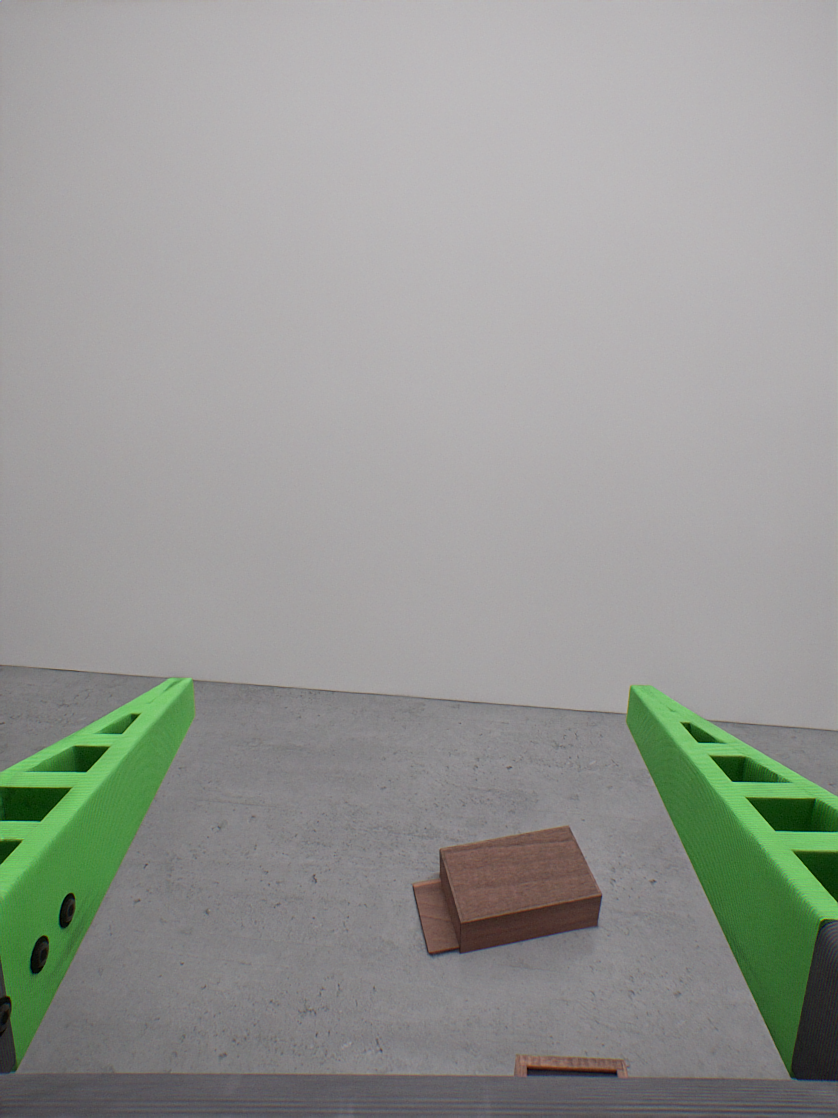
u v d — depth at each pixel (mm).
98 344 546
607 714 650
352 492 579
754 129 433
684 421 520
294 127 462
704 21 412
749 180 445
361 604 629
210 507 602
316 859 521
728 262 468
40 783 95
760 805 96
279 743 621
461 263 488
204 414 563
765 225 455
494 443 545
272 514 598
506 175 460
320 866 516
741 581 574
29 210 506
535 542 580
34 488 614
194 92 459
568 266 481
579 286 486
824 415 506
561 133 445
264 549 615
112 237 508
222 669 684
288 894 497
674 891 497
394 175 468
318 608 637
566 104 438
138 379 556
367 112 453
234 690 681
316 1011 430
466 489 566
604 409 523
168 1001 436
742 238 460
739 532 555
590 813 555
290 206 484
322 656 662
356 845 531
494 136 451
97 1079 53
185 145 474
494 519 575
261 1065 406
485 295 496
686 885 501
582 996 437
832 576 563
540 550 583
